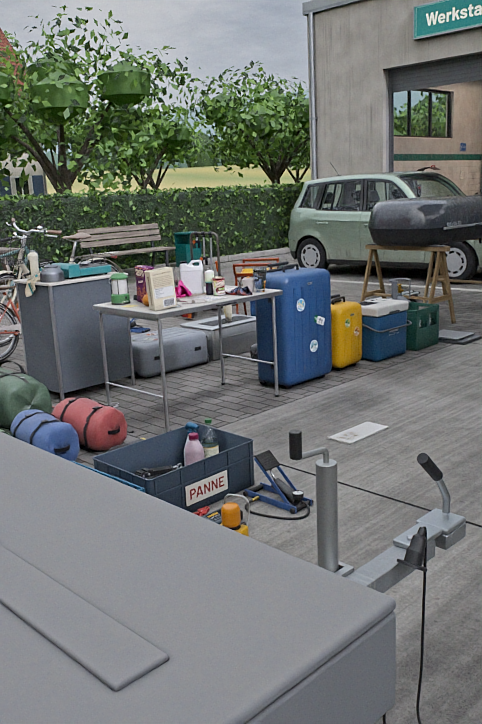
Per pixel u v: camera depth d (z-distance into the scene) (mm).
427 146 16744
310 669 523
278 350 4770
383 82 12764
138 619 586
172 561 676
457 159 17751
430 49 11985
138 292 4259
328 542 1626
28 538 736
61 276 4675
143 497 823
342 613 580
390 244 6665
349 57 13121
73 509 800
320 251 10840
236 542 707
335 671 547
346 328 5183
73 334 4757
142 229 12102
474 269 9194
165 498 2928
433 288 6485
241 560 672
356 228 10269
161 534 731
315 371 4959
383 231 6628
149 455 3354
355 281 10118
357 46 12957
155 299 3920
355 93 13185
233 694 493
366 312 5429
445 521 1848
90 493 841
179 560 677
